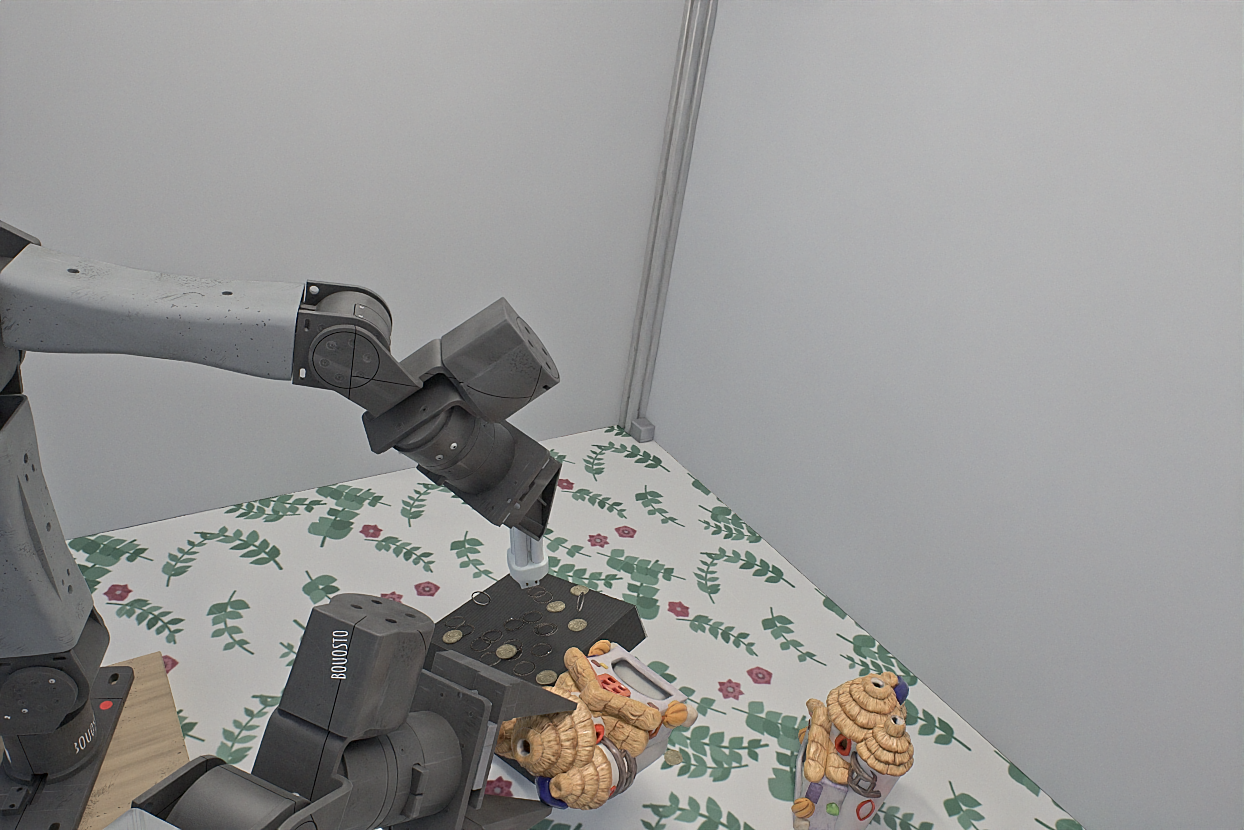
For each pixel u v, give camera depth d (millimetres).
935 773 906
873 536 1042
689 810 828
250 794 411
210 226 940
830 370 1055
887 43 913
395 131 998
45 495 647
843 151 984
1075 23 753
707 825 817
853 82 957
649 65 1135
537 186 1131
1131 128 729
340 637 466
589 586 1078
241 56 879
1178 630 765
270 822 398
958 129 861
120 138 857
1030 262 822
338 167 983
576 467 1299
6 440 588
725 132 1139
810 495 1120
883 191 948
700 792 847
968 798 885
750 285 1148
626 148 1177
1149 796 812
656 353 1350
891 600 1035
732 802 842
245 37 873
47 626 657
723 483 1265
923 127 894
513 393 638
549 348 1269
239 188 938
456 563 1080
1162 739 793
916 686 1010
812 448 1103
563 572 1094
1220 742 751
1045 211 802
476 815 591
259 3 865
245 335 577
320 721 463
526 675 795
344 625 466
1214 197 687
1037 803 892
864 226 977
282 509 1122
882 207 952
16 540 618
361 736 489
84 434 973
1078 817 877
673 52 1145
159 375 987
